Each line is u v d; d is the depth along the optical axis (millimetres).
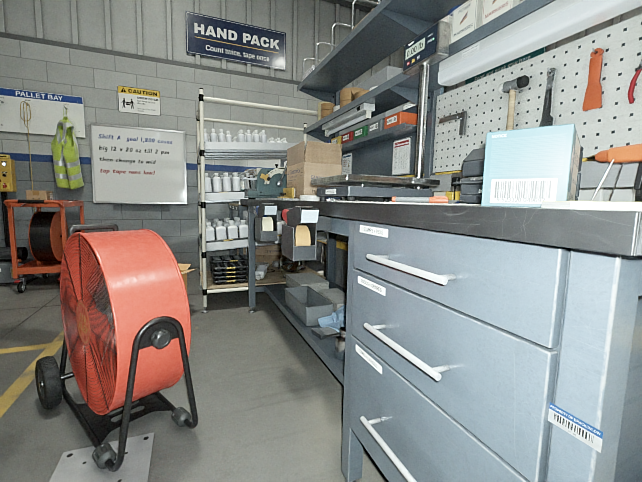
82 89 3495
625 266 357
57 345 1929
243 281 2729
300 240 1009
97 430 1184
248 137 2614
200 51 3879
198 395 1473
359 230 860
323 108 2376
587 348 381
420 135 1225
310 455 1142
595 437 375
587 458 383
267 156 2991
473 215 466
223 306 2691
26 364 1706
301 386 1562
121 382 1010
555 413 415
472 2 1129
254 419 1321
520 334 447
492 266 486
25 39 3277
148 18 3672
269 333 2170
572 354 396
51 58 3369
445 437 584
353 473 984
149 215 3867
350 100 2041
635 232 298
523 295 442
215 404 1412
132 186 3757
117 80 3602
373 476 1060
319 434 1245
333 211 913
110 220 3724
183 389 1517
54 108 3406
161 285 1098
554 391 426
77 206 3592
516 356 453
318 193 1230
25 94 3307
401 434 707
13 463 1080
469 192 1005
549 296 410
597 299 370
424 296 646
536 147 515
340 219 1000
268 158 3175
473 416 525
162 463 1093
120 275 1029
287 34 4263
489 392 495
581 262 385
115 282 1008
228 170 4145
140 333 992
